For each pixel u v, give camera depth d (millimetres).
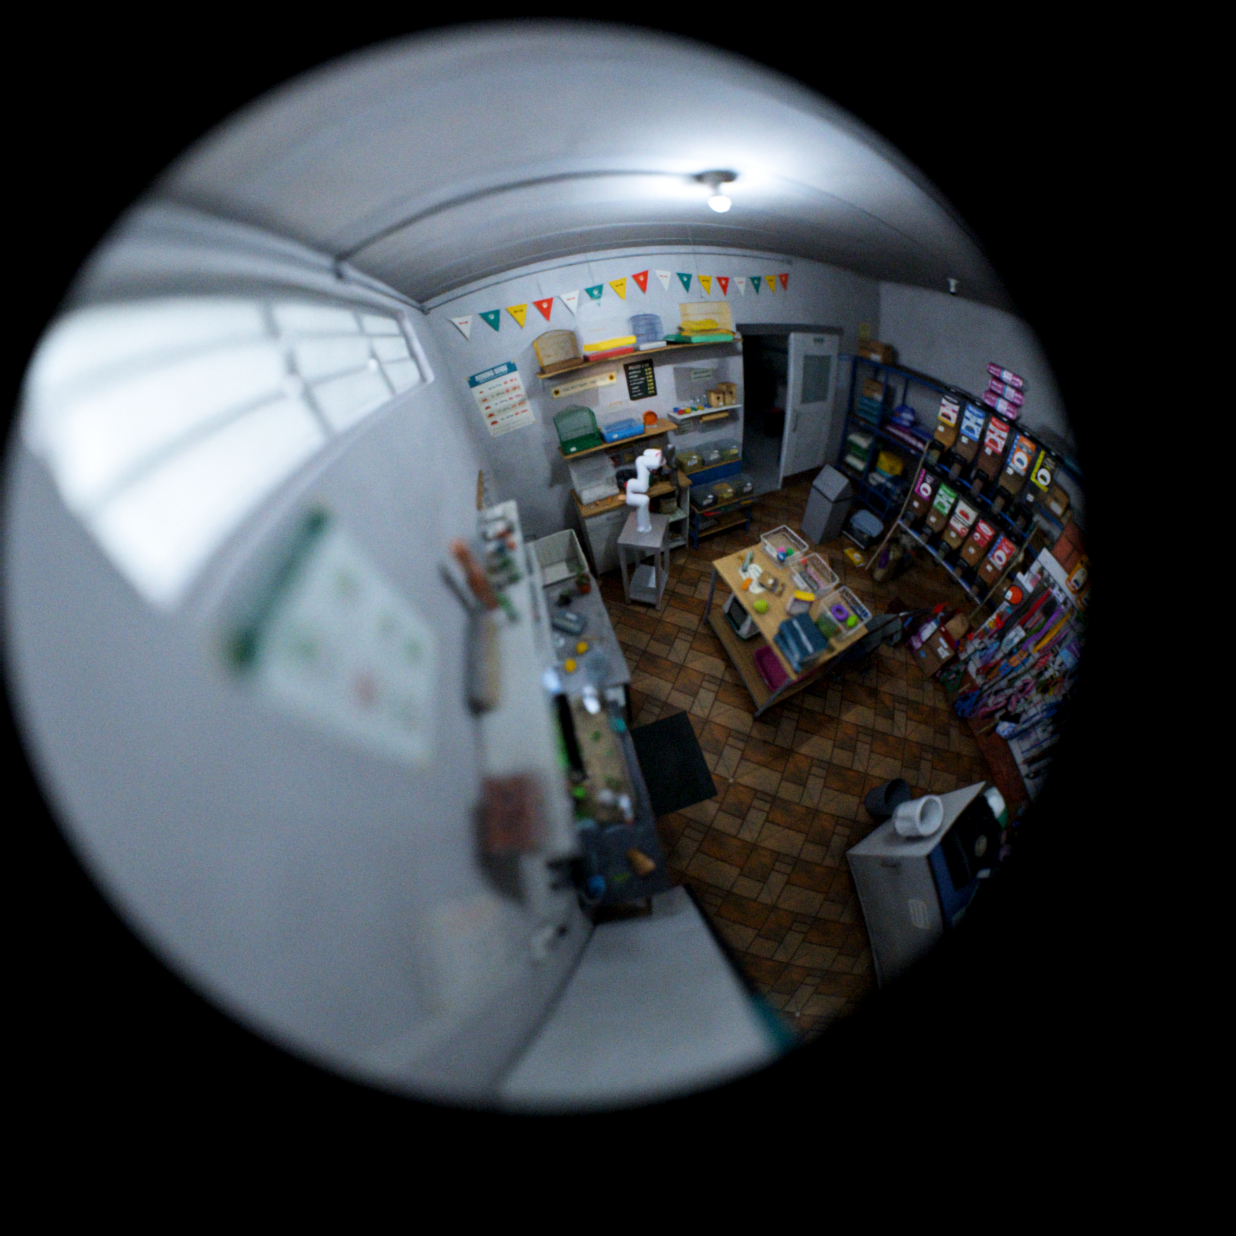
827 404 2423
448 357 1989
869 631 1253
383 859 285
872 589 1891
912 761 835
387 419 825
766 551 1830
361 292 734
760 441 4246
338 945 124
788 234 811
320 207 259
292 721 278
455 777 583
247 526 328
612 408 2470
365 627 502
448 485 1288
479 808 608
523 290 1711
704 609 2535
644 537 2257
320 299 556
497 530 1412
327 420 590
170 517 202
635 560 2889
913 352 1302
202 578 249
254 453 369
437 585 885
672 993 216
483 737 758
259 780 192
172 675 143
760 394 4542
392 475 785
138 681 103
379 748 410
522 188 483
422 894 298
